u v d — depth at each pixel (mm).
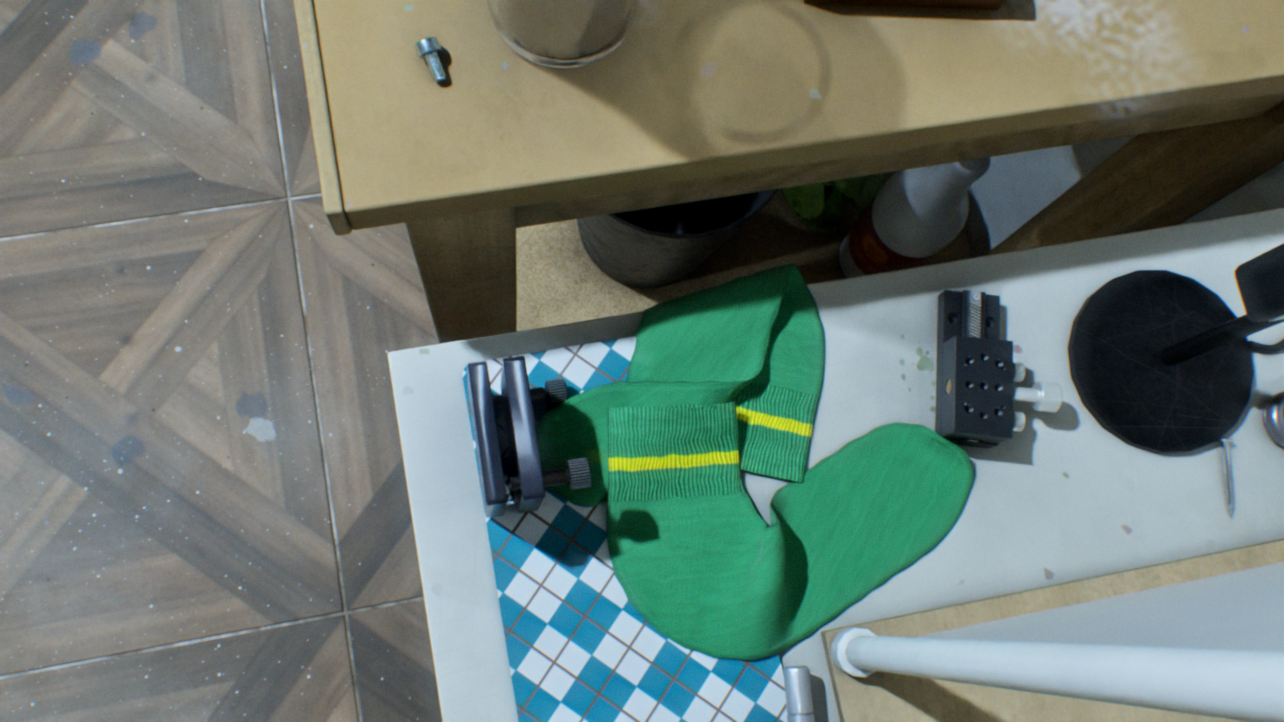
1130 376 622
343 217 495
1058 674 342
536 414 596
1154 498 619
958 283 636
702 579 583
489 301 739
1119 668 308
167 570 1272
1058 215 965
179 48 1405
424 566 577
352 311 1354
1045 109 530
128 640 1252
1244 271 461
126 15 1408
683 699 571
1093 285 643
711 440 591
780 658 583
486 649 571
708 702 572
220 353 1329
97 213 1352
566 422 587
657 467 586
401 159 496
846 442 610
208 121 1388
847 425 613
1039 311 637
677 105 514
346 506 1304
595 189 519
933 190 1029
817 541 595
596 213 651
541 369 601
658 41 520
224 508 1291
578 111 509
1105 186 889
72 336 1318
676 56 519
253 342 1335
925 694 577
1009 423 591
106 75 1389
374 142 497
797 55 524
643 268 1118
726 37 523
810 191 1177
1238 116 700
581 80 512
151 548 1275
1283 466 630
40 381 1304
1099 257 647
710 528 589
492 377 598
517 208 619
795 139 515
